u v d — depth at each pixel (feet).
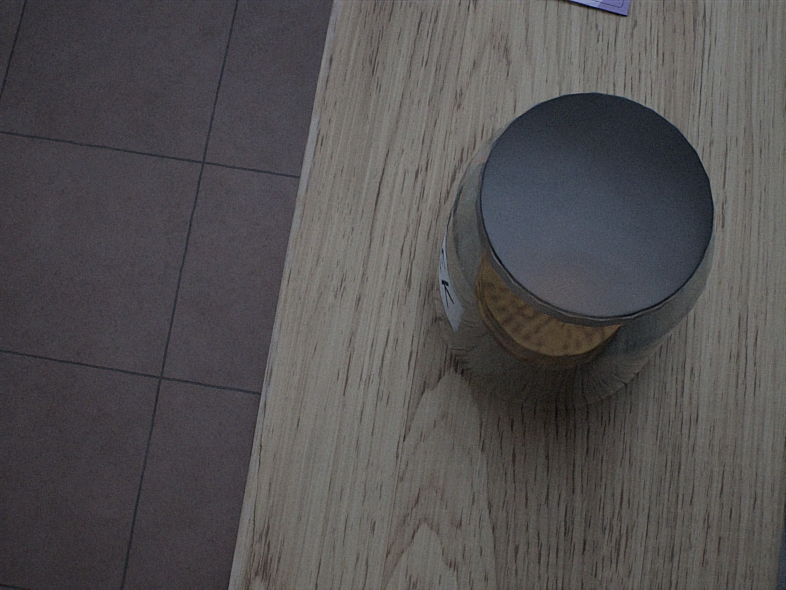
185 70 6.802
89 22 6.844
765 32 2.964
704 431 2.731
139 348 6.436
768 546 2.678
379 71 2.890
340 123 2.856
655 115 2.320
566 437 2.714
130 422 6.345
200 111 6.751
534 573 2.643
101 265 6.527
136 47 6.821
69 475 6.267
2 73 6.751
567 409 2.728
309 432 2.690
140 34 6.840
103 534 6.207
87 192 6.616
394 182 2.829
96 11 6.861
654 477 2.702
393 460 2.685
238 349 6.459
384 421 2.703
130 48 6.818
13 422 6.315
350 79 2.882
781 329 2.793
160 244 6.569
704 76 2.928
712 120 2.903
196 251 6.569
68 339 6.428
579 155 2.294
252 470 2.672
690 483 2.703
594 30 2.941
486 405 2.722
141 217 6.598
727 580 2.657
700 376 2.759
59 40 6.811
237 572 2.618
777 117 2.913
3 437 6.294
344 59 2.893
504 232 2.253
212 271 6.548
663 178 2.292
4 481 6.243
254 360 6.450
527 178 2.279
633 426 2.726
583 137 2.303
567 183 2.280
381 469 2.679
